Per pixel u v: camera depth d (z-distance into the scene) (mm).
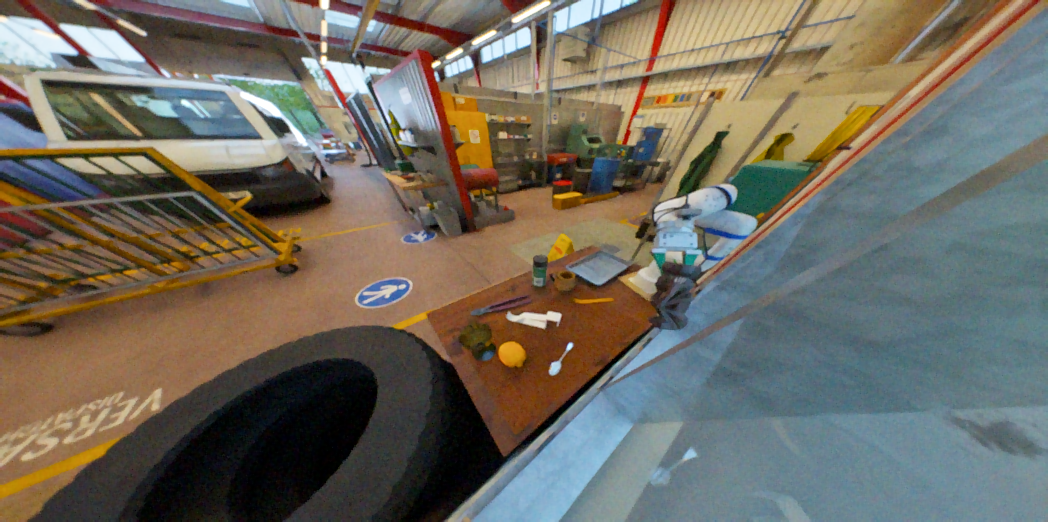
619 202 4566
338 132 13771
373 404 982
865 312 99
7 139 3089
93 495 377
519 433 471
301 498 630
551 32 3537
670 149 6027
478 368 596
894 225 92
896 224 91
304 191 3457
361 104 4830
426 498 567
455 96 3372
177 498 475
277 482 631
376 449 437
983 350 81
